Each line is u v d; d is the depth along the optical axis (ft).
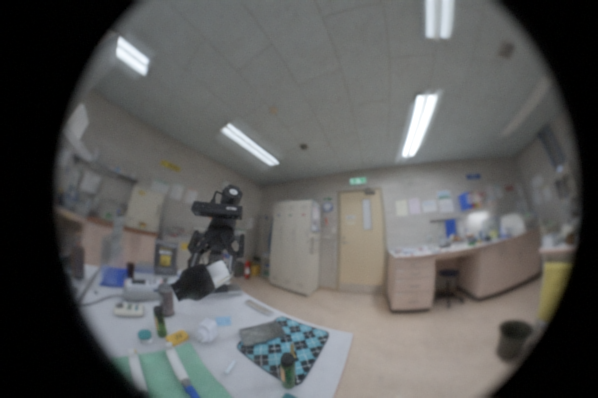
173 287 0.332
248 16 1.159
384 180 7.663
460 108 2.712
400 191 7.023
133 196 2.172
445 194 5.667
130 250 1.723
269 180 10.990
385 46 1.860
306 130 5.348
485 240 2.831
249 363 0.466
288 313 4.120
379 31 1.529
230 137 5.267
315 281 6.914
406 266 4.073
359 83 3.097
